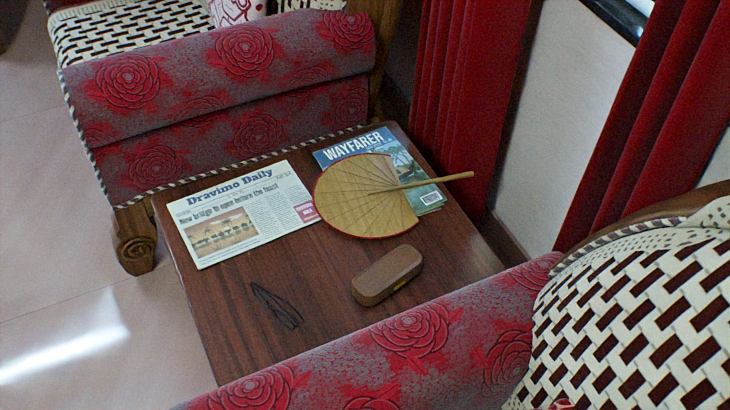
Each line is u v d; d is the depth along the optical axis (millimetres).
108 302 1812
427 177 1554
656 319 827
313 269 1395
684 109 1039
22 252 1914
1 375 1671
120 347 1726
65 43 1865
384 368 1000
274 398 967
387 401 982
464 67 1467
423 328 1044
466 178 1717
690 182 1173
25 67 2447
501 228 1904
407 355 1013
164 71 1452
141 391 1650
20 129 2237
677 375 798
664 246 861
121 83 1425
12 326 1760
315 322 1314
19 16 2649
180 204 1496
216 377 1237
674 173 1144
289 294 1355
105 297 1822
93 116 1416
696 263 810
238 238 1436
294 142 1774
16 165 2132
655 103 1094
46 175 2106
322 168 1572
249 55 1506
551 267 1118
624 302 872
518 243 1860
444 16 1491
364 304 1327
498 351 1038
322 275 1386
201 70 1474
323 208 1483
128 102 1433
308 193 1523
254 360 1259
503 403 1141
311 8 1599
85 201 2040
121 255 1774
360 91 1748
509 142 1742
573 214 1380
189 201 1502
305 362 1012
